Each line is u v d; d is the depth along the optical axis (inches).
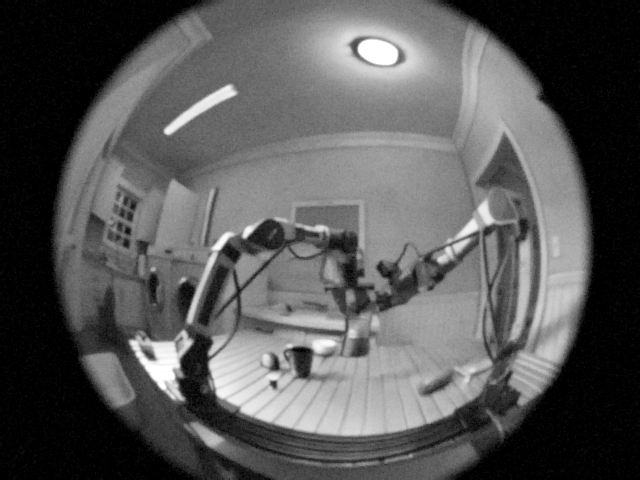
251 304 58.99
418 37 12.81
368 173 75.93
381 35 20.82
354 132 77.00
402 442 4.67
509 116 12.28
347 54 35.85
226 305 13.99
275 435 7.13
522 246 6.23
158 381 7.33
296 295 70.88
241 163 93.27
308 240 17.77
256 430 7.34
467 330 53.00
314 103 61.66
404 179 72.05
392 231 68.92
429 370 21.06
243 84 47.76
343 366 26.48
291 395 16.30
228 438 4.77
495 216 8.54
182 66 17.35
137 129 38.16
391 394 15.88
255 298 61.60
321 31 23.38
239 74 41.69
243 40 20.98
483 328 7.89
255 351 29.72
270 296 73.26
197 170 100.92
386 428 9.03
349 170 78.04
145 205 77.27
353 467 2.84
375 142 77.63
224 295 46.44
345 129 76.00
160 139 63.09
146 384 14.17
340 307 23.34
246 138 81.47
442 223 65.01
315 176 80.82
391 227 69.31
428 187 69.11
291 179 83.16
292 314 52.86
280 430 8.08
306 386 19.08
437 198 67.36
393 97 53.34
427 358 25.72
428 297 60.21
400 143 75.13
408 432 6.13
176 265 52.66
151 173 82.49
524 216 51.30
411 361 26.00
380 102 57.48
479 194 57.34
